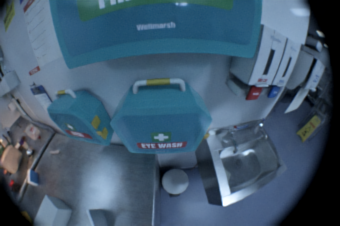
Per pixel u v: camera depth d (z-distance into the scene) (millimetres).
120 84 301
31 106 434
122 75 282
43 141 436
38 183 195
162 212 609
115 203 251
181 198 723
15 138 365
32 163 264
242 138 397
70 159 398
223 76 270
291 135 760
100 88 312
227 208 481
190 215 538
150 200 272
